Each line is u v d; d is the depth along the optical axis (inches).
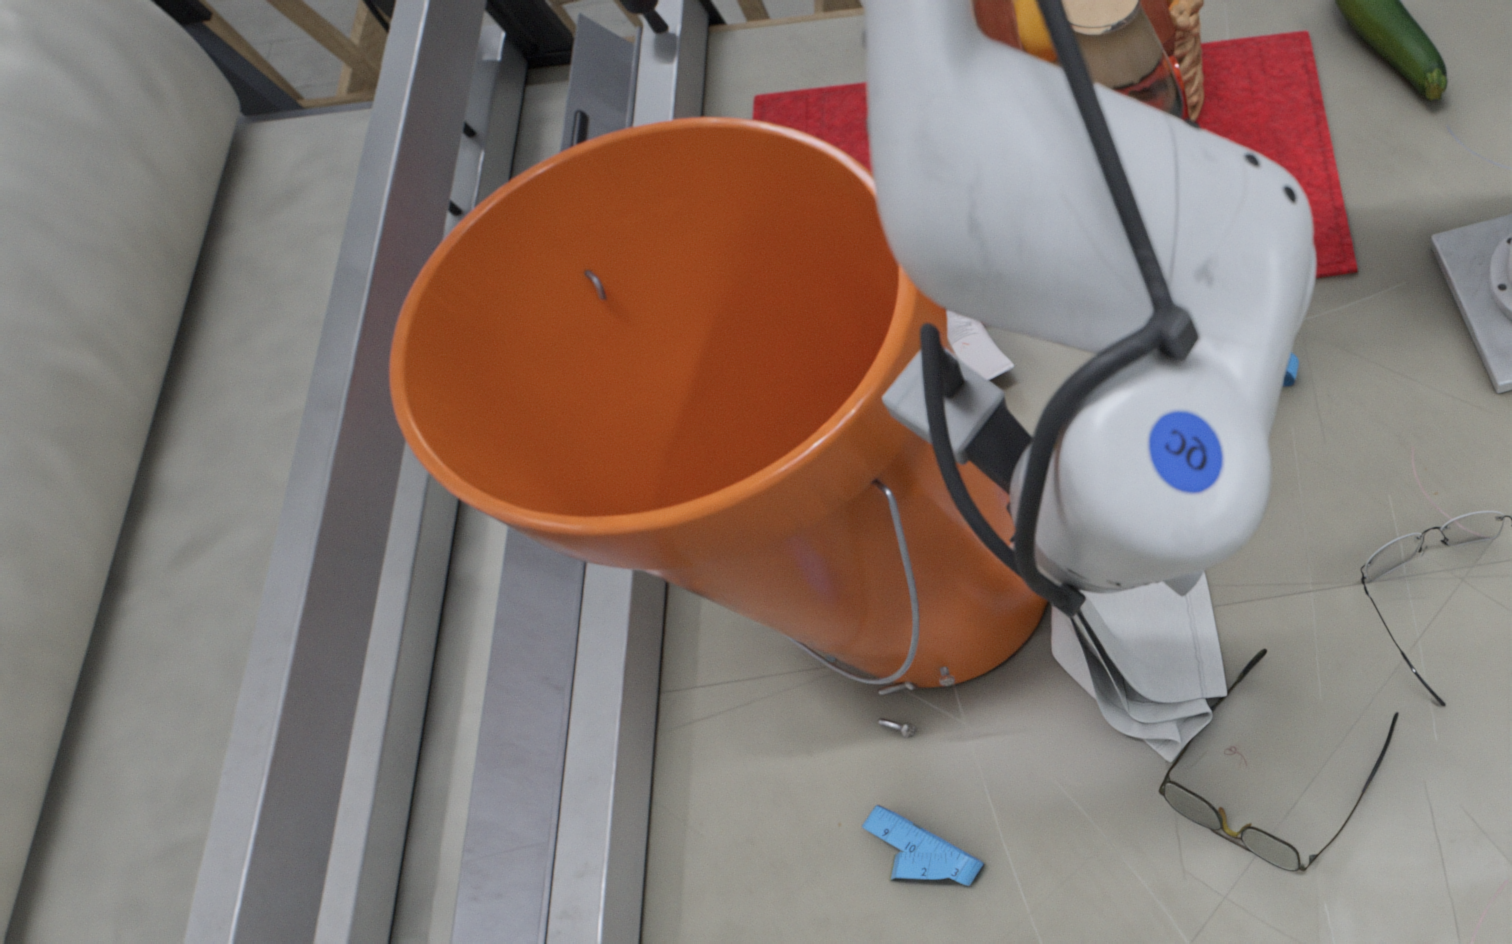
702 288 19.47
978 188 8.70
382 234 23.85
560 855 22.34
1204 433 10.35
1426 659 25.38
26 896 23.47
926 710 24.93
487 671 25.27
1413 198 30.51
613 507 18.72
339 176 30.97
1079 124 9.02
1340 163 30.99
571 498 17.61
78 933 23.20
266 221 30.37
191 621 25.88
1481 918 23.19
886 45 8.18
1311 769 24.41
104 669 25.42
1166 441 10.10
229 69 31.56
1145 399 9.91
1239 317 10.50
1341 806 24.09
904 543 17.14
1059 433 9.85
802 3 84.07
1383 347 28.64
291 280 29.61
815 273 19.83
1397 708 24.94
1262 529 26.65
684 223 18.34
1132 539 10.31
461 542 26.51
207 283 29.56
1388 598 25.96
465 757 24.50
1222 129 31.23
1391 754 24.53
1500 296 28.10
